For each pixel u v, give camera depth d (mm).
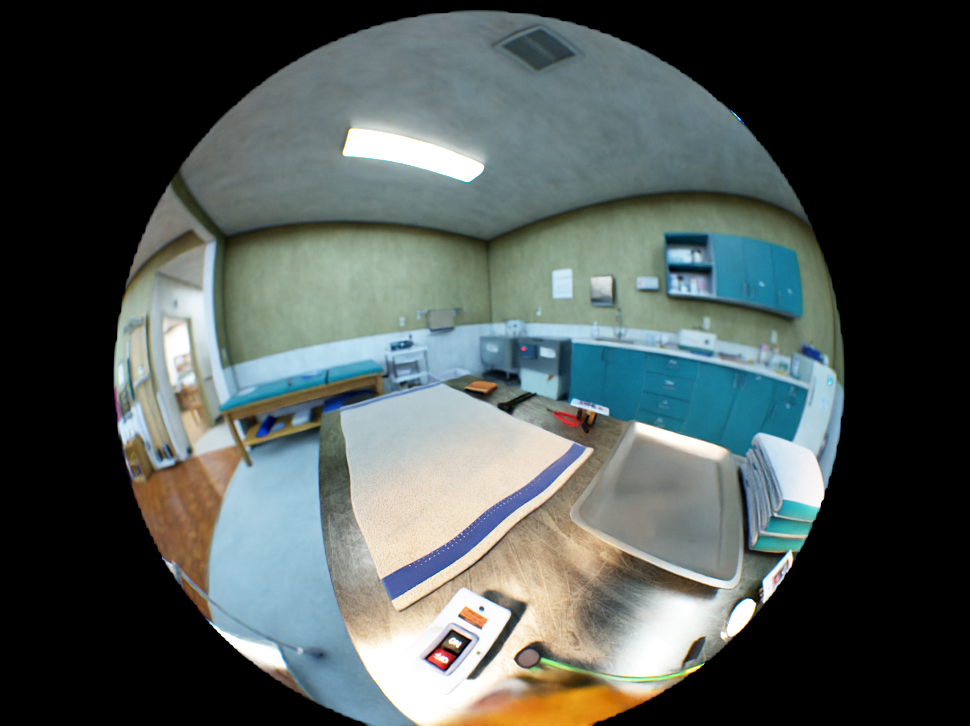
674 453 305
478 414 576
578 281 2358
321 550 702
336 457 385
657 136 453
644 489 248
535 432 461
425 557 189
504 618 99
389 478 330
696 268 1125
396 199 1727
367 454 396
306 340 1979
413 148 936
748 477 137
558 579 154
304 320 1914
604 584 131
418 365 3075
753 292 634
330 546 182
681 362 1222
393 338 2736
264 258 1363
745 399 757
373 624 96
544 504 271
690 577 74
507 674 53
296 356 1921
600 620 91
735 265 713
